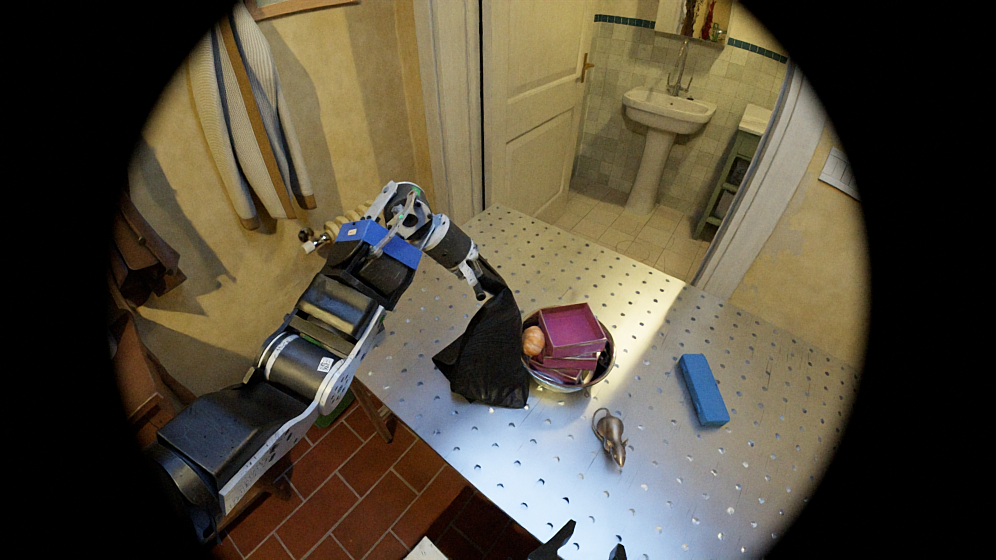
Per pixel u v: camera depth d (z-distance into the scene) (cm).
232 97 68.8
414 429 62.7
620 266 95.7
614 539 50.0
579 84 181.1
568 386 61.2
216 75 64.3
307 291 32.6
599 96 242.5
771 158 65.0
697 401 63.5
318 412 31.2
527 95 144.3
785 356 72.5
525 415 64.6
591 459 58.4
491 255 99.6
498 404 65.3
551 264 96.5
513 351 61.2
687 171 234.2
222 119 68.7
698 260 212.3
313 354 31.6
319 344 123.6
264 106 75.7
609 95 237.6
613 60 221.0
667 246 222.7
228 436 20.5
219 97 65.6
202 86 63.6
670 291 88.4
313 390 30.1
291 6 76.2
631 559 46.8
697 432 61.1
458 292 88.6
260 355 30.1
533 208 201.2
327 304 32.4
